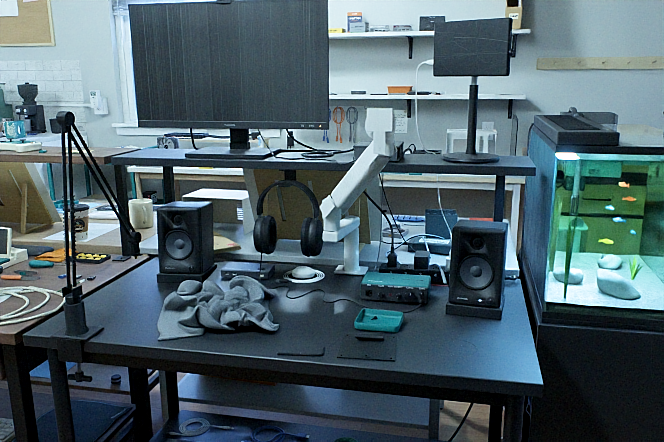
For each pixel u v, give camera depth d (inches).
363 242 77.93
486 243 55.56
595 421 57.02
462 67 58.82
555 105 150.33
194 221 65.48
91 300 61.83
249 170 74.45
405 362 48.11
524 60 149.43
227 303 56.27
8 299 62.28
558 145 52.64
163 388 83.83
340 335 53.14
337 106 159.20
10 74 180.92
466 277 56.82
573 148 52.25
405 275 62.89
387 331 53.42
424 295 59.59
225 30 62.65
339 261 72.32
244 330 54.33
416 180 135.34
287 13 60.88
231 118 64.75
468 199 160.38
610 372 55.62
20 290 64.71
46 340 53.42
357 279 67.49
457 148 157.89
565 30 145.90
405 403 81.57
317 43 60.94
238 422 76.71
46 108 180.99
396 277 62.30
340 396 83.46
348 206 58.91
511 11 138.20
